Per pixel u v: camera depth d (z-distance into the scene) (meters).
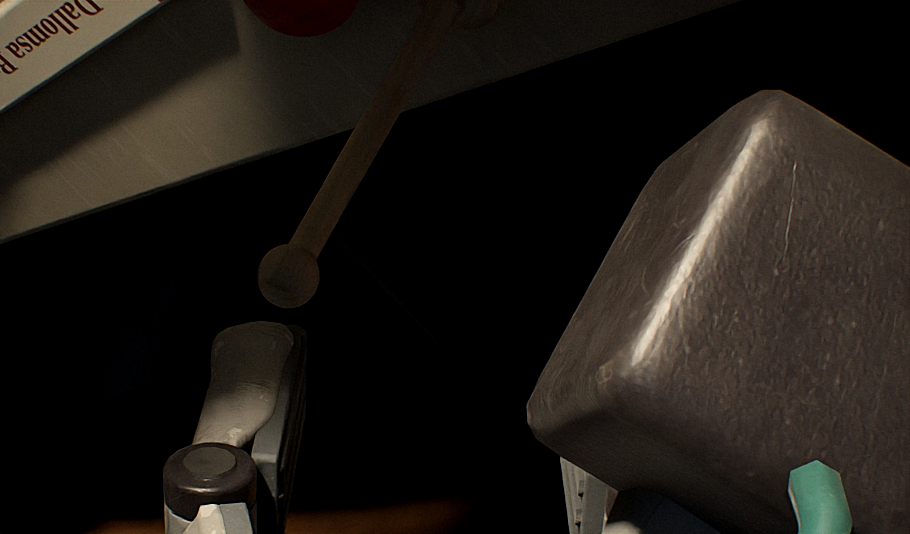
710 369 0.121
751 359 0.121
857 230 0.123
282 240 1.018
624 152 1.563
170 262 1.258
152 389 0.972
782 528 0.125
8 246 1.181
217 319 1.278
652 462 0.128
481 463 0.760
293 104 0.523
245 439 0.257
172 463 0.250
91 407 1.207
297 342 0.280
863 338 0.123
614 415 0.122
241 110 0.535
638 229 0.135
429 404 0.816
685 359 0.121
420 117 1.419
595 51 1.553
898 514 0.122
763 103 0.124
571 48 0.458
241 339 0.278
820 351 0.122
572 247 1.510
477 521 0.740
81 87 0.561
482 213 1.450
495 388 0.782
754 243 0.122
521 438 0.744
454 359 0.819
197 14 0.510
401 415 0.828
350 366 0.879
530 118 1.495
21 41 0.542
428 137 1.422
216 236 1.285
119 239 1.234
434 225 1.416
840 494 0.117
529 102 1.496
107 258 1.227
